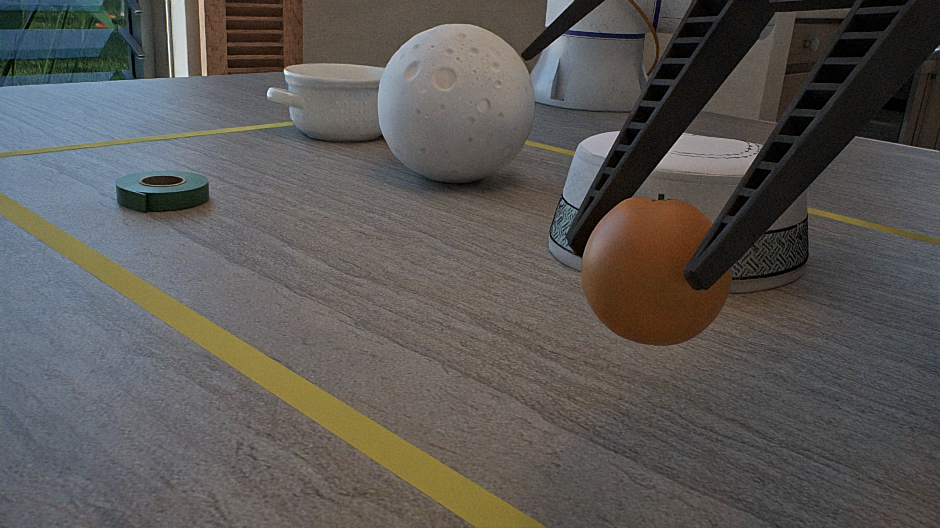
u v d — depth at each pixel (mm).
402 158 773
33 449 338
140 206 644
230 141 907
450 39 732
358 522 307
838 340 494
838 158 1028
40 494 311
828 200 820
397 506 318
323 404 386
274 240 603
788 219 568
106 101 1089
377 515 312
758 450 372
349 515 311
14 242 566
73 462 332
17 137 863
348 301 504
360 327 470
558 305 519
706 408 405
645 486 340
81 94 1127
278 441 355
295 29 1761
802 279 593
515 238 643
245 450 347
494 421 382
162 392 388
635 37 1261
